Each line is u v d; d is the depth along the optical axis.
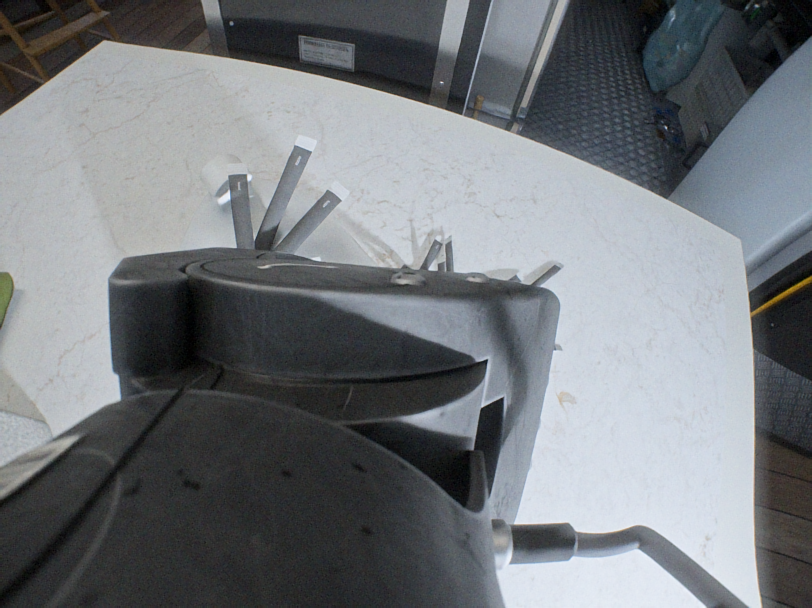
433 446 0.054
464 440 0.061
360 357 0.057
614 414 0.438
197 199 0.508
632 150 1.862
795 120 0.816
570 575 0.355
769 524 1.107
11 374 0.376
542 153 0.613
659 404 0.448
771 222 0.845
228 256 0.086
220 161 0.237
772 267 0.801
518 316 0.081
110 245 0.465
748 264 0.929
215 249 0.101
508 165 0.589
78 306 0.424
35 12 2.008
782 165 0.833
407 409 0.052
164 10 2.108
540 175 0.588
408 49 0.654
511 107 1.331
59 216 0.476
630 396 0.450
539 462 0.408
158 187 0.511
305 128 0.582
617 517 0.385
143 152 0.538
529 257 0.519
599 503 0.392
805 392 0.950
